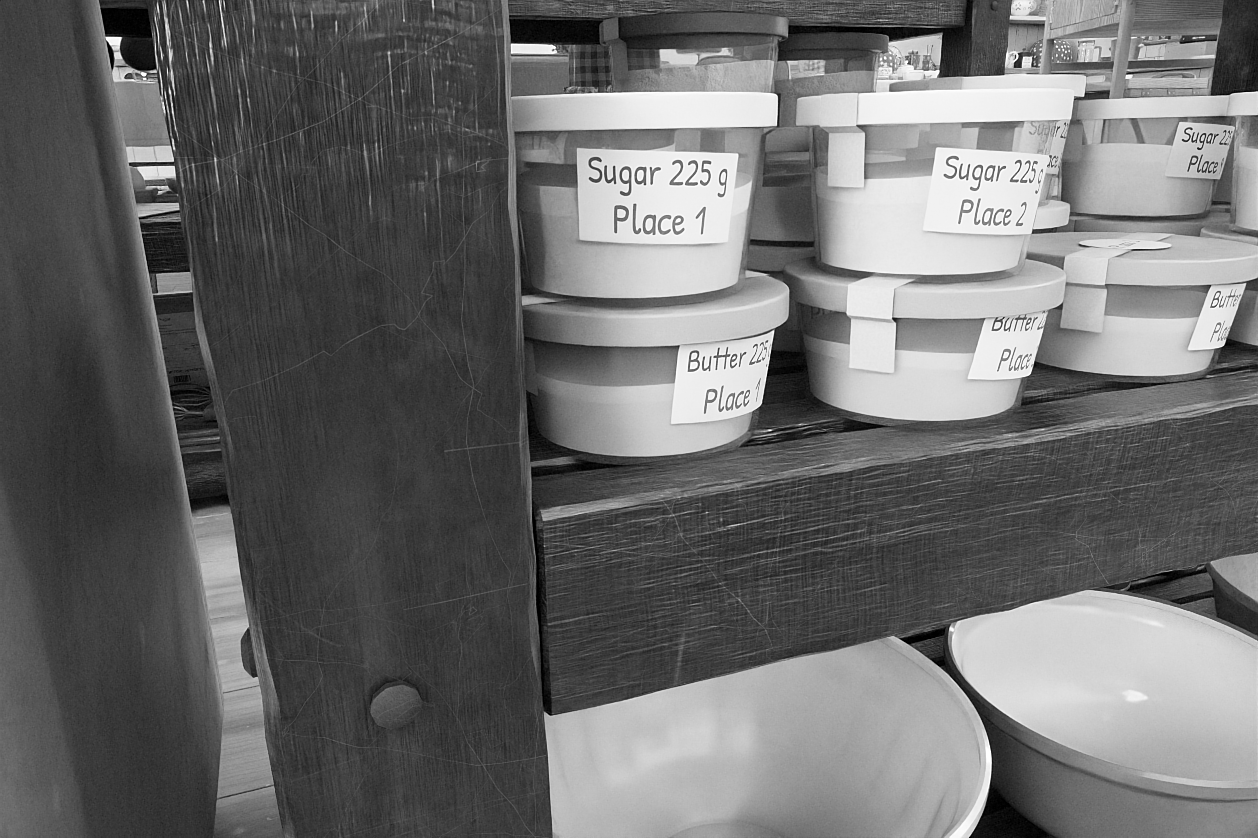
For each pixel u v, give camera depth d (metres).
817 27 2.132
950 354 0.356
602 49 2.044
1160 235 0.482
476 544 0.285
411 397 0.265
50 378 0.392
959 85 0.493
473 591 0.289
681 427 0.332
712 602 0.329
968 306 0.341
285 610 0.269
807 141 0.440
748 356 0.333
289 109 0.233
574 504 0.301
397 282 0.255
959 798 0.508
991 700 0.725
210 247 0.236
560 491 0.311
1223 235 0.479
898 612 0.362
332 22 0.231
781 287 0.352
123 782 0.427
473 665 0.297
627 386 0.326
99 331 0.502
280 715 0.278
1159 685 0.718
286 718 0.279
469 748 0.305
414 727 0.295
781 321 0.338
